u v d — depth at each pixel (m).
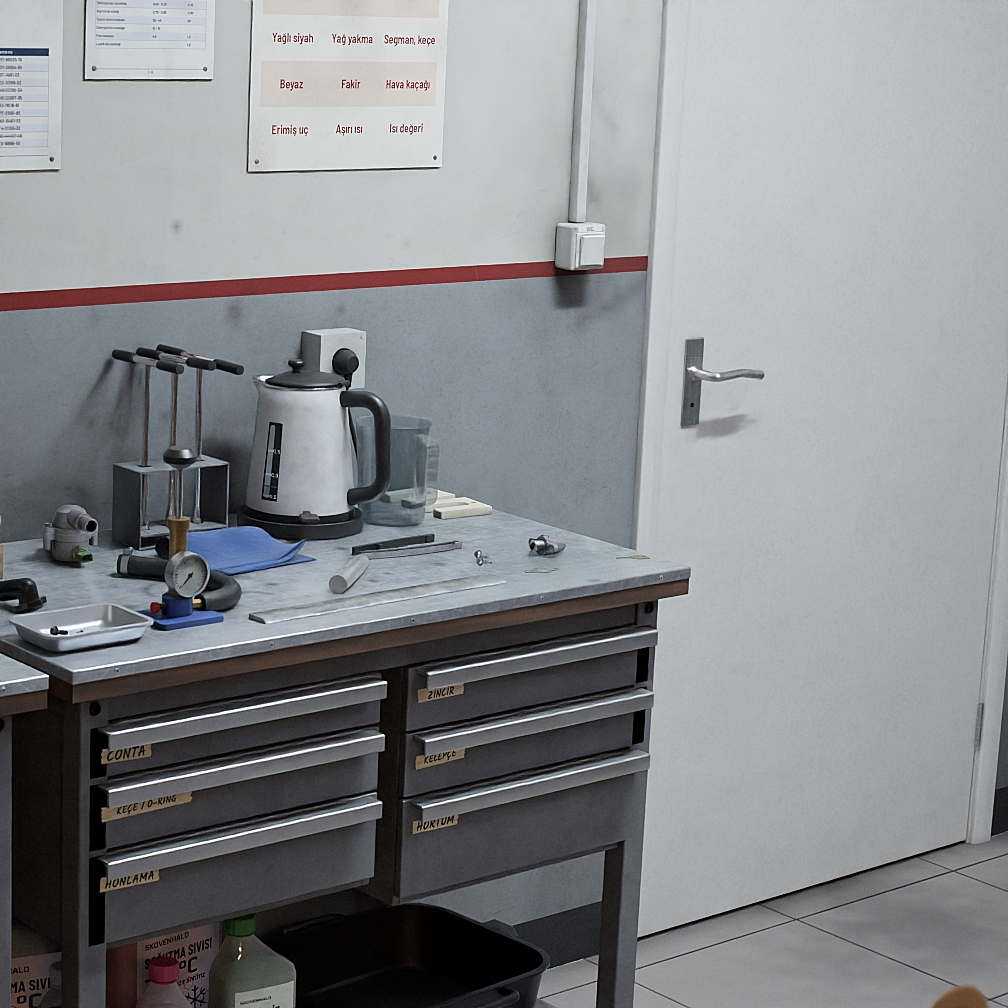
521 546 3.640
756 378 4.377
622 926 3.660
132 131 3.531
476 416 4.049
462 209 3.949
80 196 3.496
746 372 4.350
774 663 4.640
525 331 4.083
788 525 4.594
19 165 3.421
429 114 3.866
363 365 3.820
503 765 3.442
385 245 3.863
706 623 4.499
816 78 4.420
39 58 3.409
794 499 4.591
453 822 3.400
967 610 4.991
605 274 4.175
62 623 3.084
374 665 3.264
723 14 4.243
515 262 4.042
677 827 4.552
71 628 3.088
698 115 4.249
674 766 4.516
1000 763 5.157
